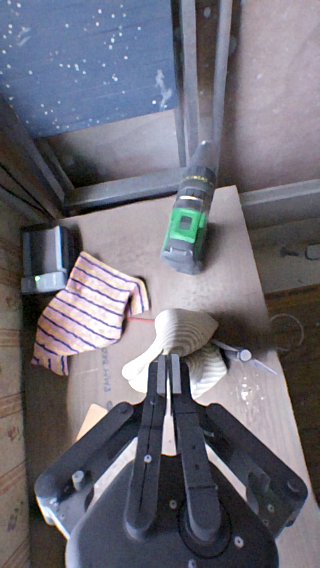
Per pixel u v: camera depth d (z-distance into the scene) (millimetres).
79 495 124
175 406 158
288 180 1145
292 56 624
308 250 1371
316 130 876
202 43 566
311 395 1240
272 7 523
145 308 580
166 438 530
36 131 576
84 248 637
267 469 128
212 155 415
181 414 153
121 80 508
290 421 516
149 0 411
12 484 503
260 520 113
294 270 1355
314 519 478
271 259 1379
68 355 584
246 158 958
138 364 326
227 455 152
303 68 658
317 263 1352
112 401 555
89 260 602
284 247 1374
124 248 628
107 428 145
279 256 1378
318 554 466
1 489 475
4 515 472
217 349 542
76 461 130
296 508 120
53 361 561
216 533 105
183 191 401
